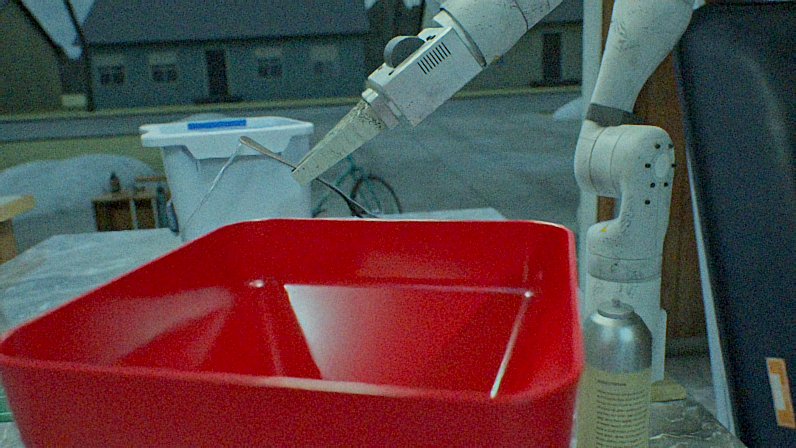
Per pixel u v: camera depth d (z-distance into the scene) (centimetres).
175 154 103.6
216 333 35.8
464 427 17.6
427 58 56.9
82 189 633.7
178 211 107.2
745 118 168.2
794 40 168.4
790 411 162.9
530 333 35.4
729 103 172.5
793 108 160.7
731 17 182.9
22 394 21.3
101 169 706.1
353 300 38.8
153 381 19.7
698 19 187.9
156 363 31.0
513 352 35.6
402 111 57.8
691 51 183.6
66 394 20.8
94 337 27.7
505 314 36.5
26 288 140.3
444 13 61.4
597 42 228.7
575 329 21.4
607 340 60.3
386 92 57.3
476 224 36.8
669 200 80.2
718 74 175.2
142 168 782.9
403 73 57.0
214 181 103.6
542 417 17.6
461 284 37.5
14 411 21.9
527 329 35.6
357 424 18.5
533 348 34.6
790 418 163.1
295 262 39.9
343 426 18.6
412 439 18.2
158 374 19.7
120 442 21.0
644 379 61.0
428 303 37.7
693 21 188.6
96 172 689.6
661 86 233.4
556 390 17.6
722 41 175.1
